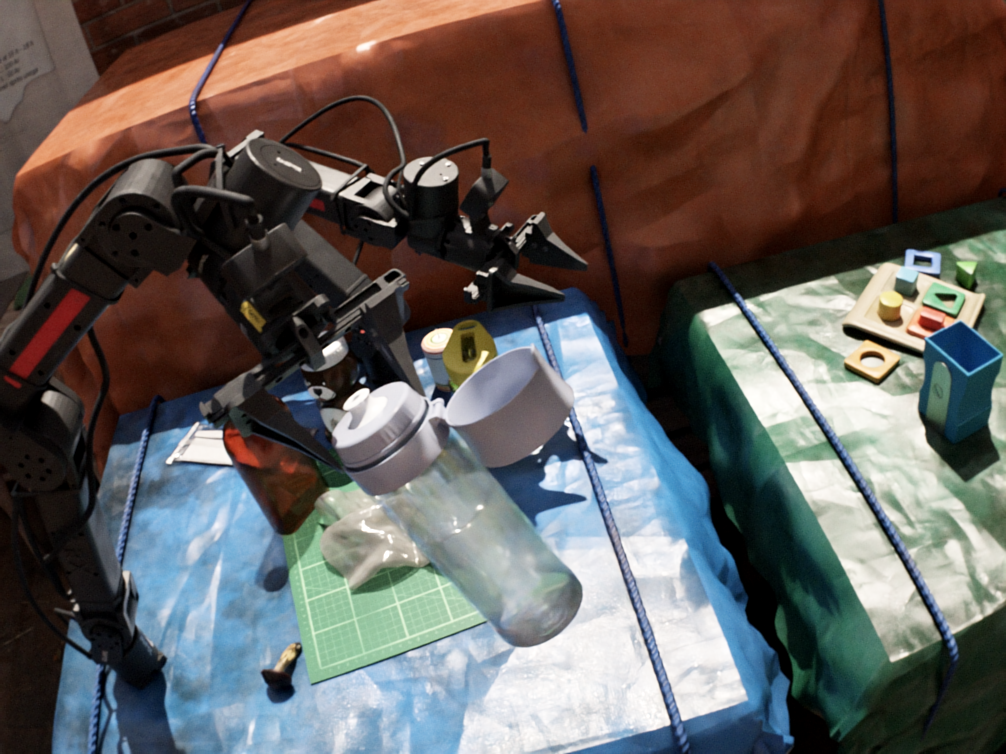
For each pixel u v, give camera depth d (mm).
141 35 1857
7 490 2034
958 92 1294
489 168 891
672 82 1211
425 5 1288
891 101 1271
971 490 865
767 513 1030
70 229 1207
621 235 1370
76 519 713
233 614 941
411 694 810
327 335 582
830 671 825
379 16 1302
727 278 1284
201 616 948
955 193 1404
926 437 948
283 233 501
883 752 817
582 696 766
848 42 1194
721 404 1164
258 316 563
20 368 609
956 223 1273
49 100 1904
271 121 1183
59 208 1188
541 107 1234
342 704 816
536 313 1251
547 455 1033
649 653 778
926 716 783
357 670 847
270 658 881
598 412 1072
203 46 1509
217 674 876
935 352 905
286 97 1172
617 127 1253
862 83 1266
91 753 796
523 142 1252
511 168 1278
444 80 1189
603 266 1396
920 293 1136
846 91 1264
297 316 560
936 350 901
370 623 889
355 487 1063
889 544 848
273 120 1183
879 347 1079
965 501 857
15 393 621
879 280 1174
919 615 767
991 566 777
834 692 811
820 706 842
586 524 934
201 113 1172
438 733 767
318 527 1022
